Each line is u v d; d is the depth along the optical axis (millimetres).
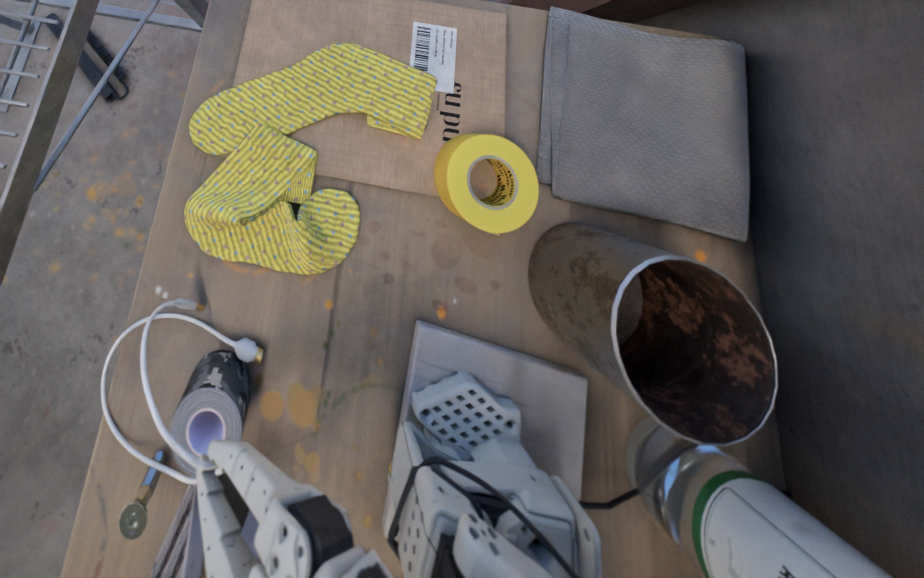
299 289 337
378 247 346
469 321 328
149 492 272
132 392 317
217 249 342
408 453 253
